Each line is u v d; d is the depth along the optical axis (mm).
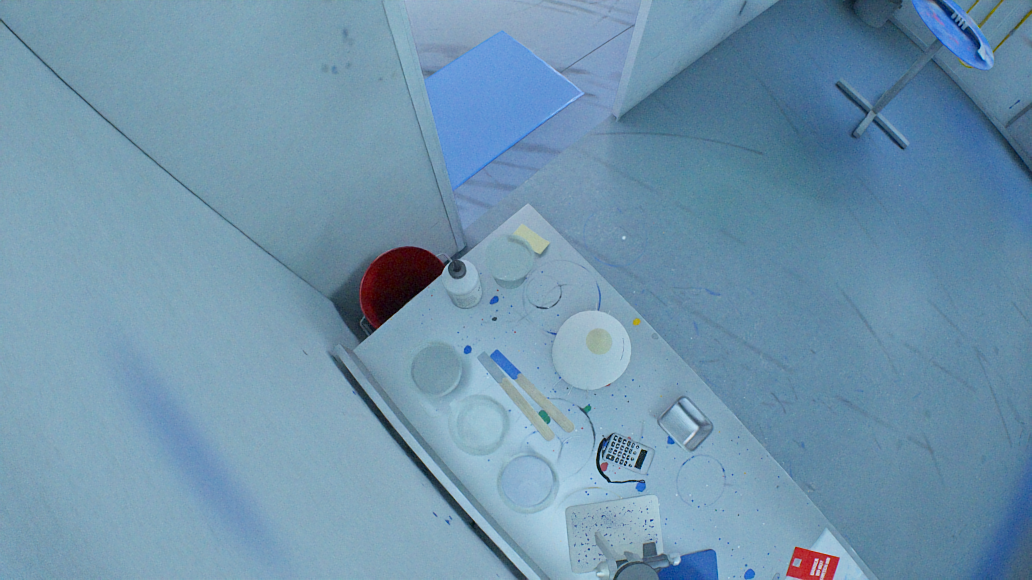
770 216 2039
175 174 725
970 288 1916
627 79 1913
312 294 1271
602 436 929
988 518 1567
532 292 1017
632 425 934
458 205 2073
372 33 820
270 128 821
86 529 154
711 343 1879
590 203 2065
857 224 2025
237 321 565
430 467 842
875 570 1562
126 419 239
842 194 2072
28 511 128
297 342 767
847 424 1758
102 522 167
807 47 2362
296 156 932
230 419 370
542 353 980
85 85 480
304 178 1002
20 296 202
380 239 1466
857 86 2283
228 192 858
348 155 1055
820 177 2100
